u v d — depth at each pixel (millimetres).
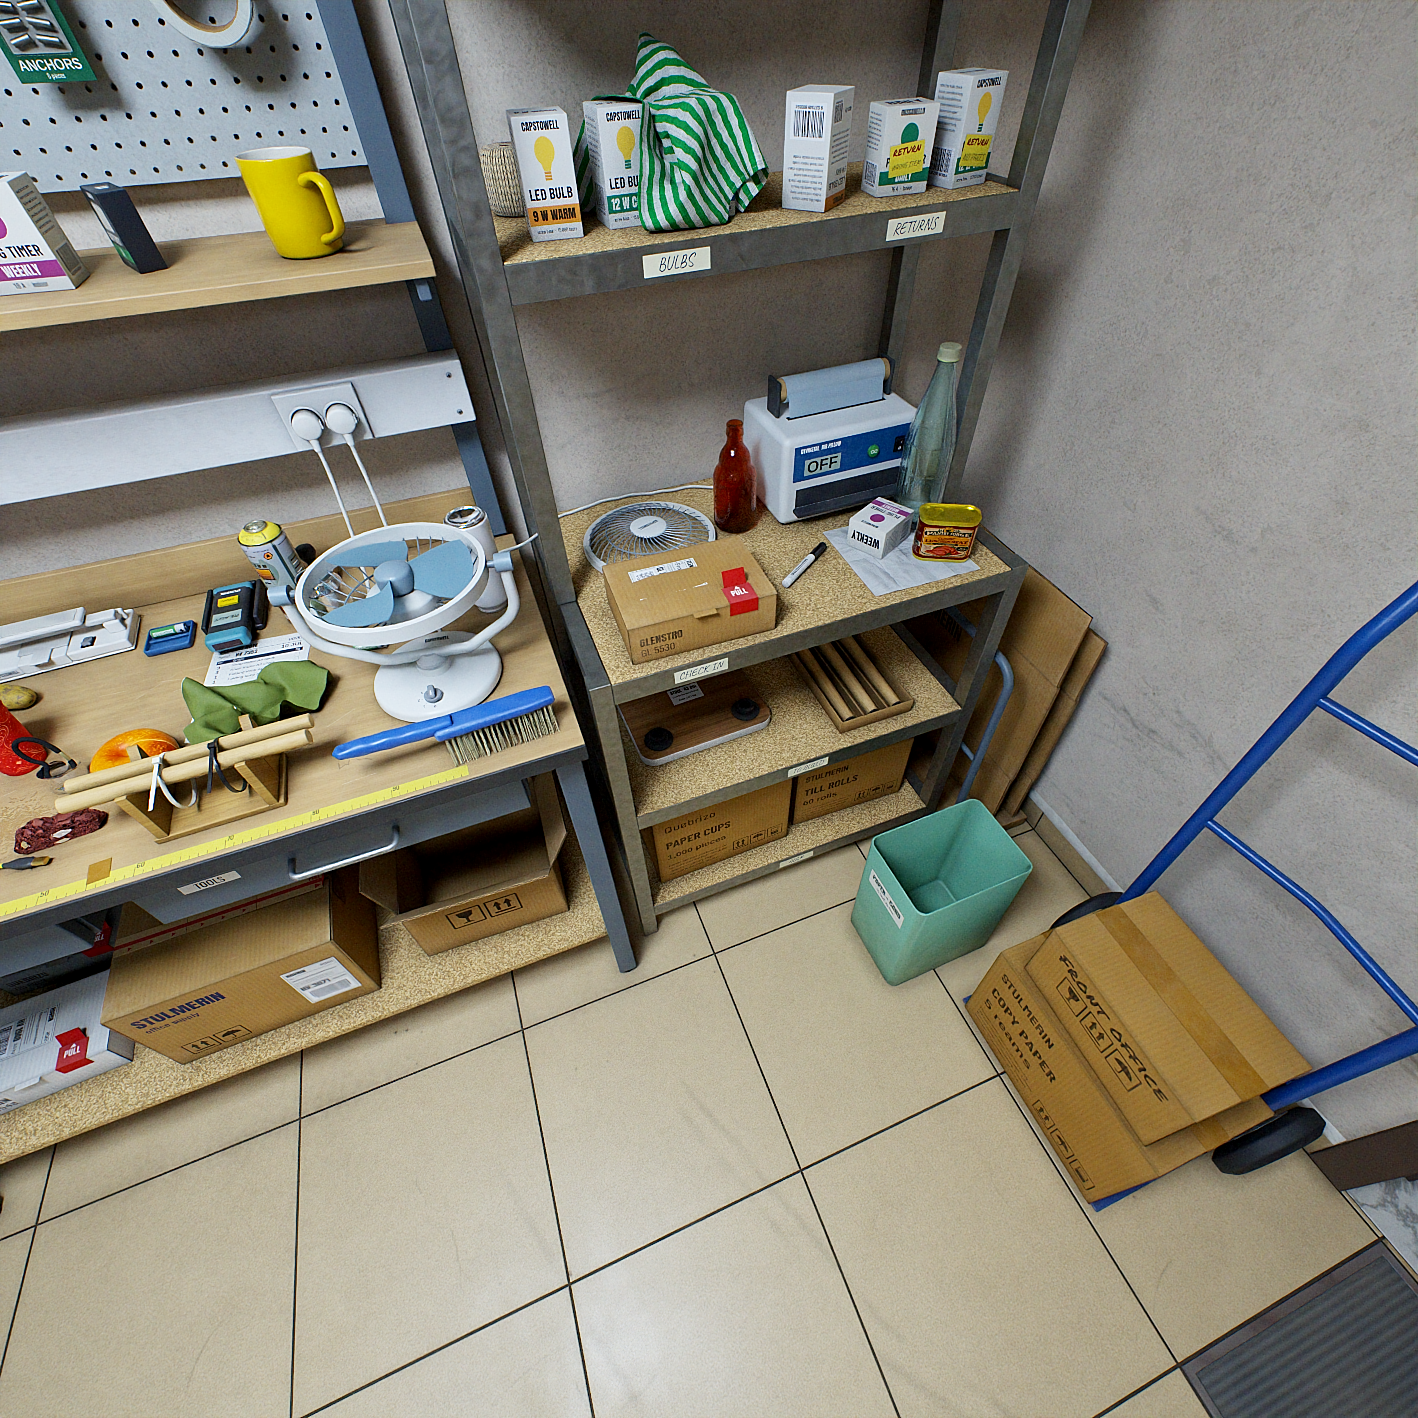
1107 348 1249
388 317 1067
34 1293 1251
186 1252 1281
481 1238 1279
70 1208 1333
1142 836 1500
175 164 853
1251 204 983
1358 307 904
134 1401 1153
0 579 1123
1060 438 1401
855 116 1112
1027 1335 1171
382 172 907
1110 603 1401
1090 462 1350
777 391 1196
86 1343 1203
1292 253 954
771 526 1312
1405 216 841
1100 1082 1150
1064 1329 1175
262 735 873
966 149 955
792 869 1771
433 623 851
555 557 1101
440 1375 1159
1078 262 1256
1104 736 1519
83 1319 1224
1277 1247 1242
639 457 1377
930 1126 1378
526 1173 1344
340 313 1042
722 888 1635
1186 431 1157
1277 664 1127
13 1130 1247
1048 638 1413
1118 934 1144
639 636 1023
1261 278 996
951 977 1574
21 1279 1265
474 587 885
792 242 907
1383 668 991
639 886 1484
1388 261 866
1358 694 1030
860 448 1240
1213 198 1025
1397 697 986
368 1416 1130
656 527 1254
